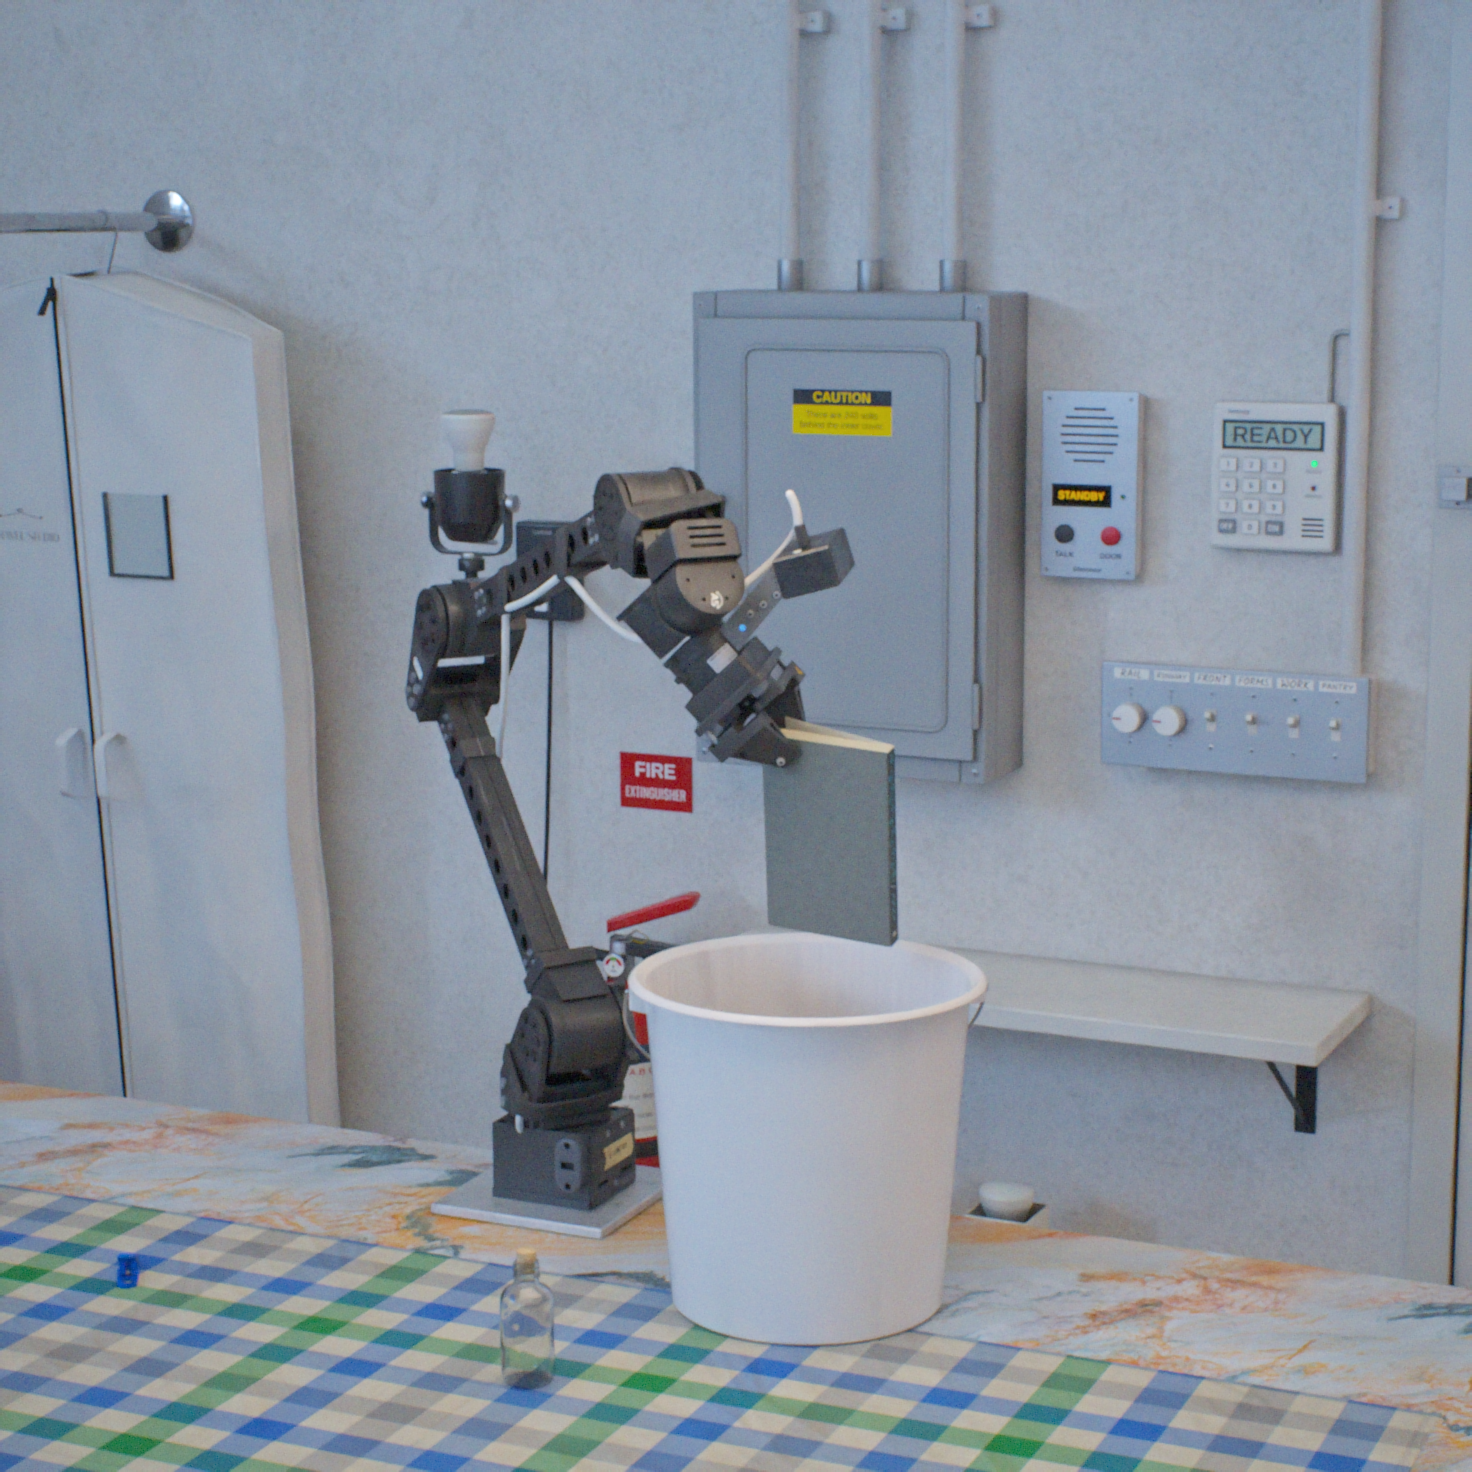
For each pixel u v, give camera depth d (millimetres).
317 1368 2215
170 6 3736
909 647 3293
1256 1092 3338
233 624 3617
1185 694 3242
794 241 3376
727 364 3334
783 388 3308
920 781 3457
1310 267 3160
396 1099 3858
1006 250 3306
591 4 3480
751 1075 2204
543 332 3579
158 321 3545
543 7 3508
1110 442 3254
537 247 3563
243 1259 2445
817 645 3342
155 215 3749
